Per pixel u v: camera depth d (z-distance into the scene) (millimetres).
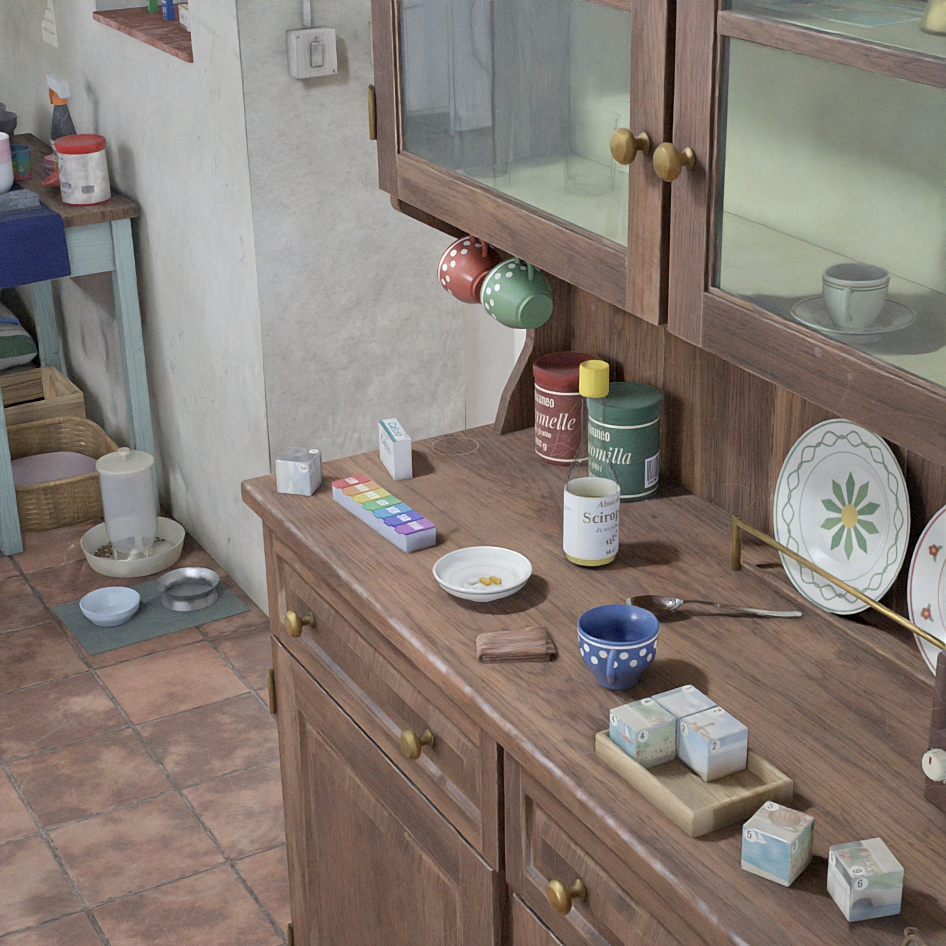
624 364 2287
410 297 3636
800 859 1496
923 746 1680
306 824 2385
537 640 1855
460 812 1905
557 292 2358
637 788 1619
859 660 1828
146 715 3475
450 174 2019
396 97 2095
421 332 3678
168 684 3580
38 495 4194
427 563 2049
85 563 4084
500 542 2095
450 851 1953
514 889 1823
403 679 1985
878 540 1878
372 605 1967
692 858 1527
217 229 3591
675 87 1592
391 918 2167
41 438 4557
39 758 3342
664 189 1649
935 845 1538
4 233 3827
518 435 2392
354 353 3619
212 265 3663
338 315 3571
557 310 2368
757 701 1759
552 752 1682
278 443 3607
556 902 1667
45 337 4766
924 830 1558
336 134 3426
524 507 2183
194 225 3706
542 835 1741
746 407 2071
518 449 2348
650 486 2192
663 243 1670
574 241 1803
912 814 1580
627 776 1631
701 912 1470
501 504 2192
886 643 1859
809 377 1511
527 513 2167
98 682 3597
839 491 1928
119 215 3944
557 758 1672
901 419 1419
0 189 4023
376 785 2112
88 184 3934
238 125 3363
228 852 3061
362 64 3401
